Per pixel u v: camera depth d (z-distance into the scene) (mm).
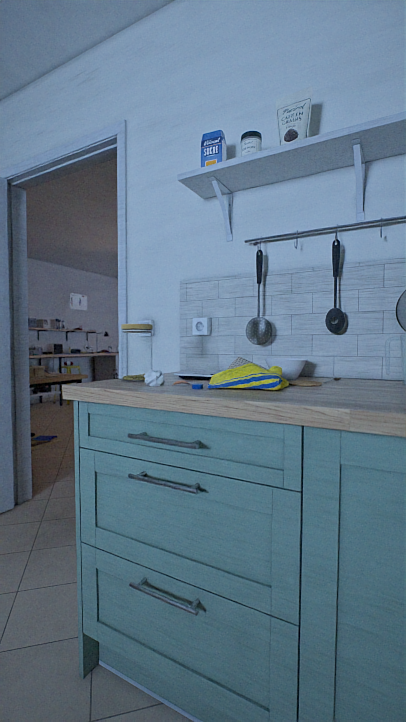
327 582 707
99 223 4329
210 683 853
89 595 1051
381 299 1155
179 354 1564
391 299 1141
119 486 984
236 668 825
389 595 659
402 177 1121
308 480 718
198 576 858
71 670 1110
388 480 653
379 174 1153
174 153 1537
